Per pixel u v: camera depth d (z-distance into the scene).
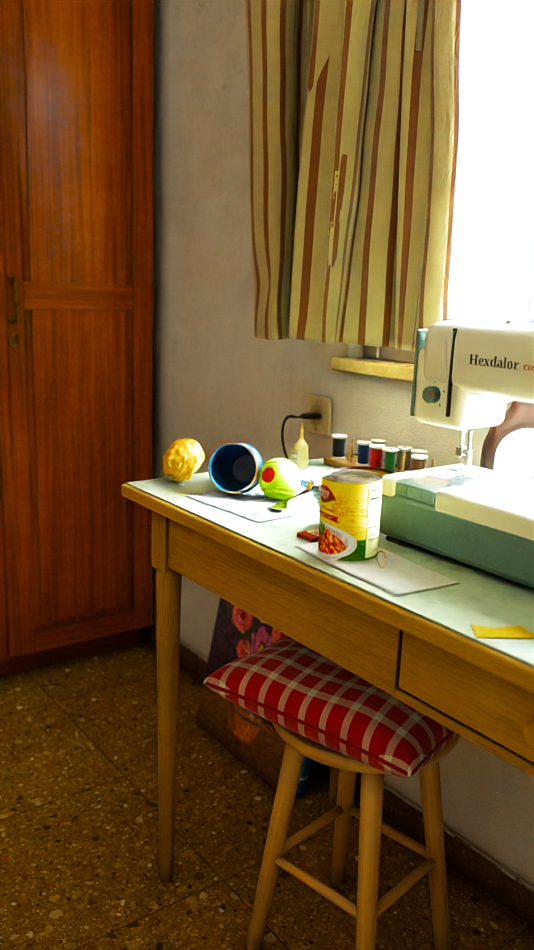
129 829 1.668
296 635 1.095
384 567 0.977
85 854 1.591
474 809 1.539
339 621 1.019
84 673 2.326
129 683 2.277
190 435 2.227
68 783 1.814
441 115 1.222
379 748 1.058
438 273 1.262
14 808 1.722
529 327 0.939
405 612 0.864
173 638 1.408
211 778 1.850
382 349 1.660
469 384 0.998
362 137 1.427
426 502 1.029
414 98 1.287
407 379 1.517
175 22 2.067
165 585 1.380
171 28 2.085
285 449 1.713
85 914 1.440
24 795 1.767
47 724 2.052
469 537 0.977
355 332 1.481
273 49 1.485
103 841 1.630
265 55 1.499
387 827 1.408
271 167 1.545
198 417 2.184
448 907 1.485
